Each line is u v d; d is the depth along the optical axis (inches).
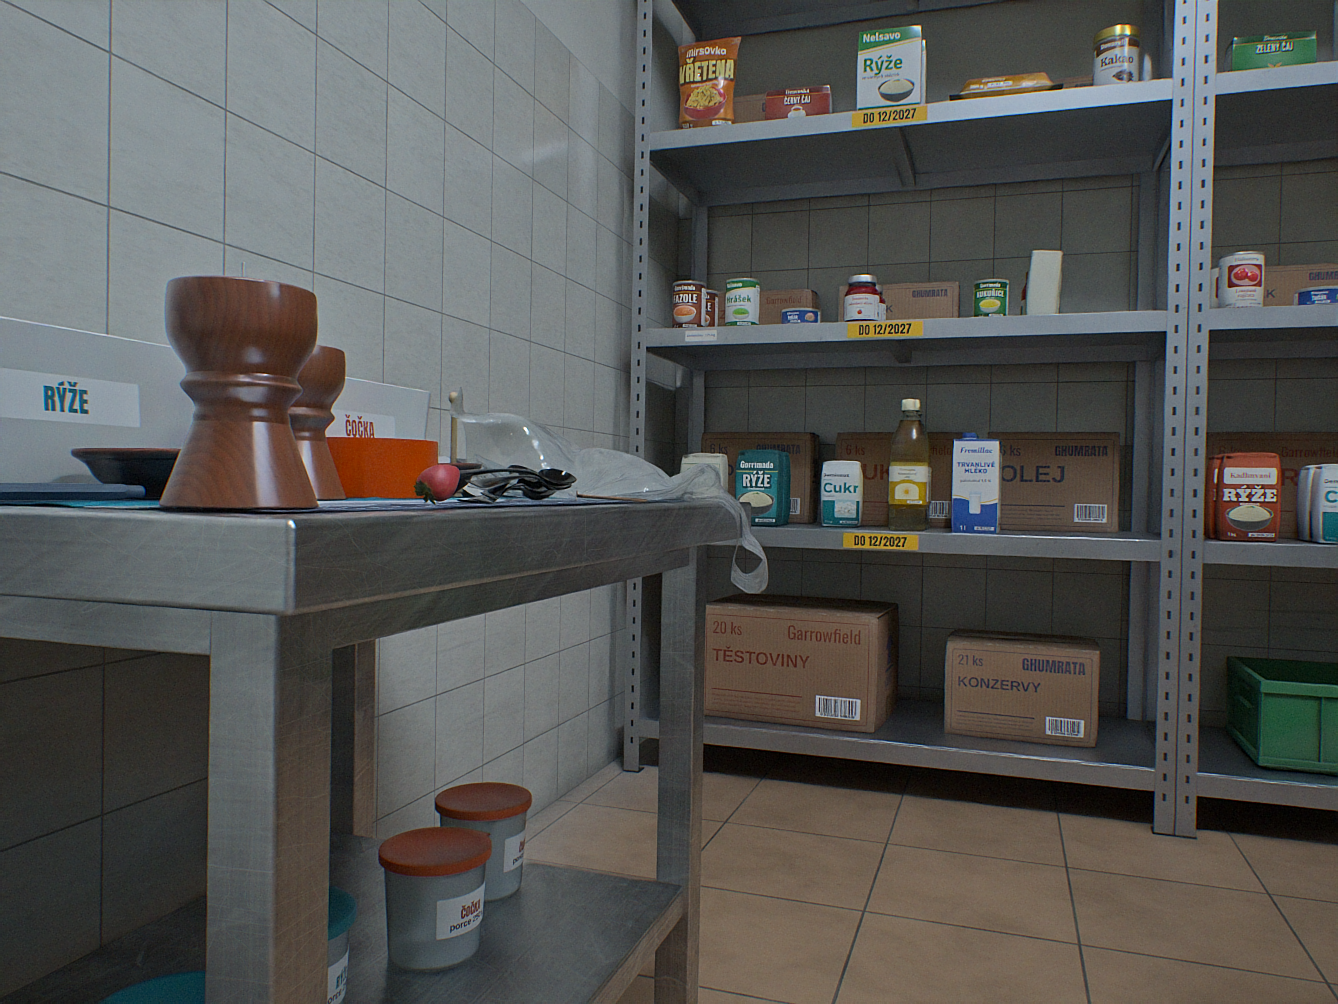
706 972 50.31
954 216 93.85
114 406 25.87
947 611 94.33
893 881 62.47
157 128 39.78
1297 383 84.82
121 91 38.14
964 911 58.20
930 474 83.61
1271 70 69.41
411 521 18.62
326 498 26.10
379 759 55.03
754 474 83.50
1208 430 87.05
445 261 60.33
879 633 81.68
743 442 93.16
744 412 100.63
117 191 38.07
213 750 17.97
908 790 81.50
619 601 89.10
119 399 26.03
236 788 17.80
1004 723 80.07
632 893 40.68
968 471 77.85
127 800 39.13
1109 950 53.57
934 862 65.80
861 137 84.35
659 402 98.18
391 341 55.22
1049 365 91.23
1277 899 60.78
